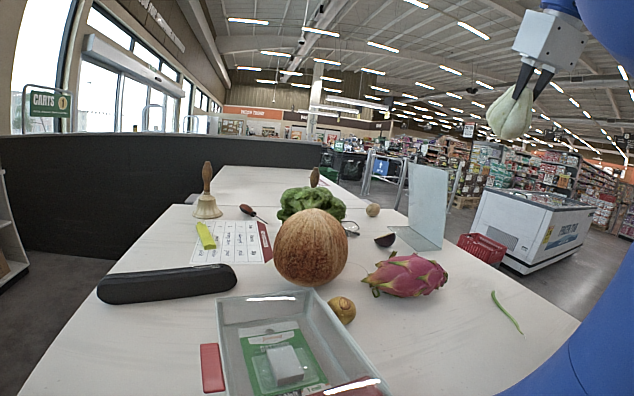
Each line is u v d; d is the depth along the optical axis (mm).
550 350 170
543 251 1623
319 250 286
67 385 98
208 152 1417
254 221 571
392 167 6706
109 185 1302
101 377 122
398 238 547
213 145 1412
